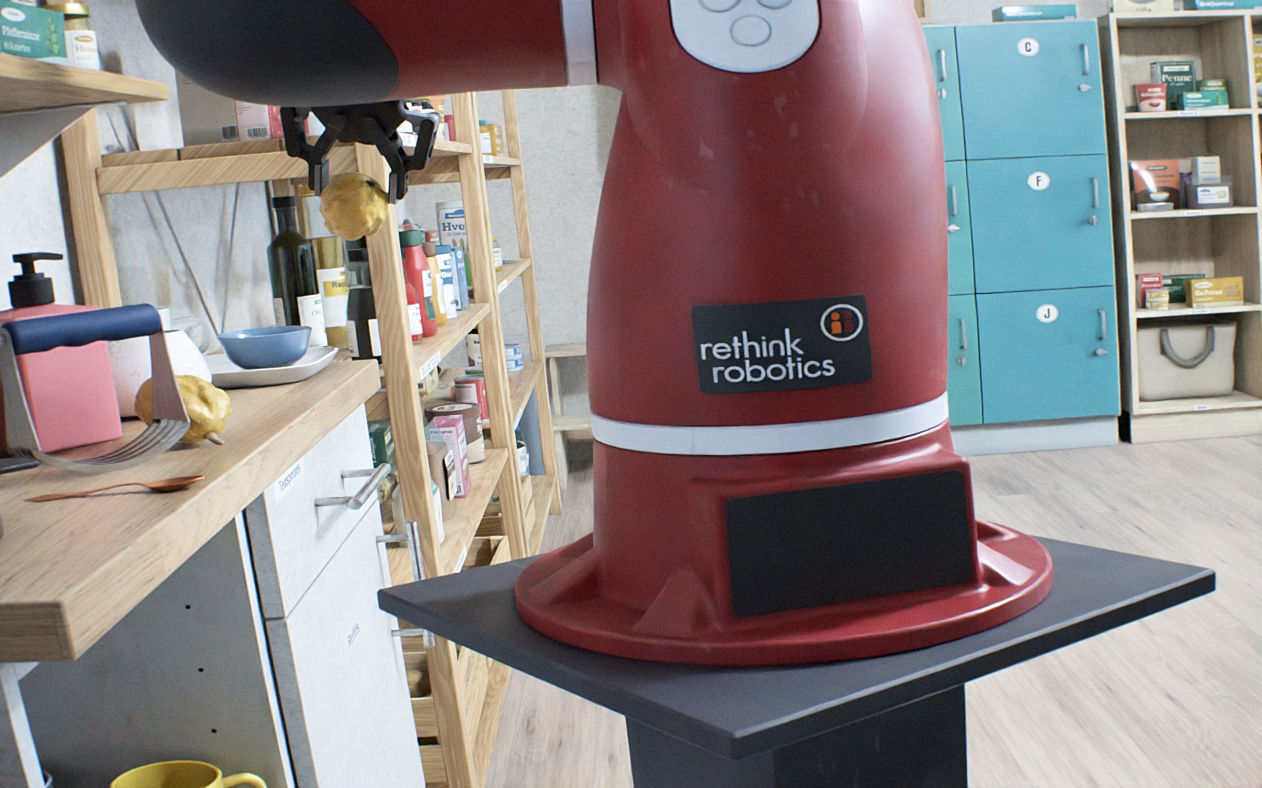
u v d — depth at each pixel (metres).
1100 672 2.644
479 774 2.079
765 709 0.471
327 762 1.252
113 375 1.242
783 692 0.486
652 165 0.548
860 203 0.537
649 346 0.544
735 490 0.524
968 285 4.489
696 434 0.540
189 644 1.165
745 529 0.526
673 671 0.514
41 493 0.957
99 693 1.173
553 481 4.105
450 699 1.905
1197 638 2.779
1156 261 4.897
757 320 0.526
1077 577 0.591
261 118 1.902
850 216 0.534
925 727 0.602
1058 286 4.494
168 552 0.852
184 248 2.279
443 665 1.896
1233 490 3.940
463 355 4.940
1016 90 4.372
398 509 2.161
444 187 4.827
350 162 1.778
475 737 2.191
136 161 1.803
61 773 1.187
